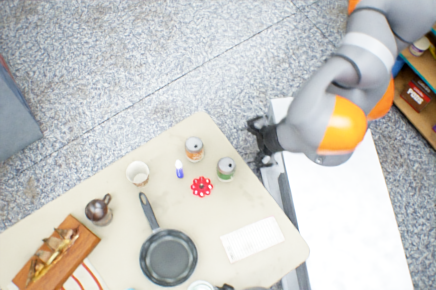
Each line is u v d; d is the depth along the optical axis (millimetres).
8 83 2062
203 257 1516
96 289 1459
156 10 2863
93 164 2426
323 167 1698
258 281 1487
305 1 2926
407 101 2541
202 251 1524
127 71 2669
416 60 2280
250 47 2759
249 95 2621
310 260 1556
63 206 1573
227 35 2792
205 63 2703
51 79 2638
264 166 1146
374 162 1712
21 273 1426
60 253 1440
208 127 1712
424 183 2427
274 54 2743
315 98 915
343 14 2892
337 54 971
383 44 956
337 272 1540
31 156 2435
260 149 1141
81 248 1474
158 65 2691
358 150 1730
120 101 2586
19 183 2369
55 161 2427
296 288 2045
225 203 1595
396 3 1000
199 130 1706
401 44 1094
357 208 1636
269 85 2652
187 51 2736
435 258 2256
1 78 1909
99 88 2618
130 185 1612
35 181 2377
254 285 1482
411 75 2632
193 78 2659
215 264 1507
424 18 1000
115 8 2865
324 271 1541
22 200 2331
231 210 1585
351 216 1623
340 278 1532
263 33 2806
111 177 1622
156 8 2870
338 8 2912
